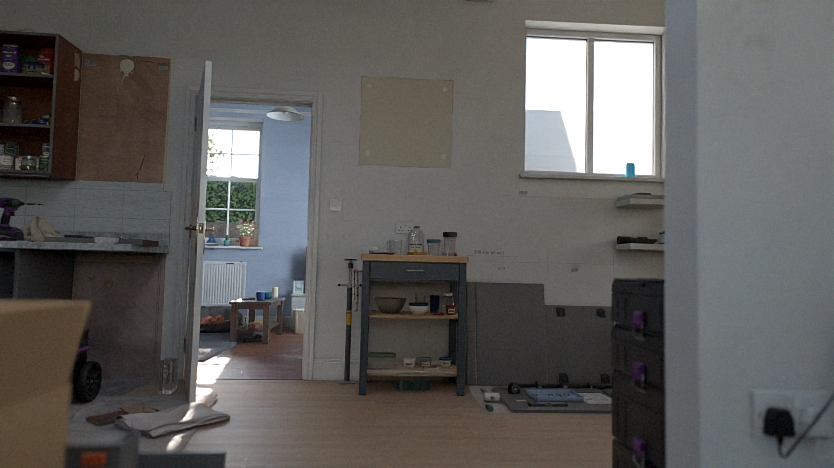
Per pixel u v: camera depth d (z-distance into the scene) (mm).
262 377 3981
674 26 1160
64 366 769
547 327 4015
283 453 2384
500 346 3925
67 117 3783
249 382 3803
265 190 7353
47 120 3886
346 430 2736
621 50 4415
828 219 1073
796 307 1058
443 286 4040
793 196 1070
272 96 4016
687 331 1078
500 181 4116
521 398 3423
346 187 4031
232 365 4430
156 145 3954
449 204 4078
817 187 1075
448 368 3788
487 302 3987
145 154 3945
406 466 2260
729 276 1052
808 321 1058
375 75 4095
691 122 1085
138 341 3867
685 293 1088
